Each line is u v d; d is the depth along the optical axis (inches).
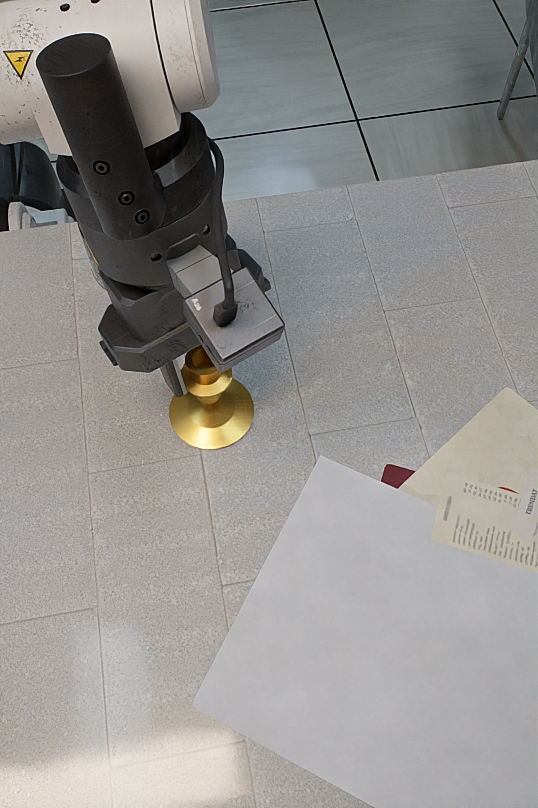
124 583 22.91
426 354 26.71
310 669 21.73
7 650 21.99
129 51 14.43
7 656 21.91
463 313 27.52
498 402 25.79
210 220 18.00
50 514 23.92
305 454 24.90
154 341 20.31
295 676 21.64
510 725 21.01
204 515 23.92
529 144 76.07
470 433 25.24
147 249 17.49
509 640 22.08
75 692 21.46
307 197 30.11
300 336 27.05
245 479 24.49
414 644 22.01
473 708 21.21
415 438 25.18
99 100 13.51
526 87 79.95
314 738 20.88
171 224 17.16
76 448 24.99
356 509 23.97
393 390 26.03
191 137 16.88
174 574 23.04
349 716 21.13
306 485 24.37
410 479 24.45
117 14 14.32
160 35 14.33
